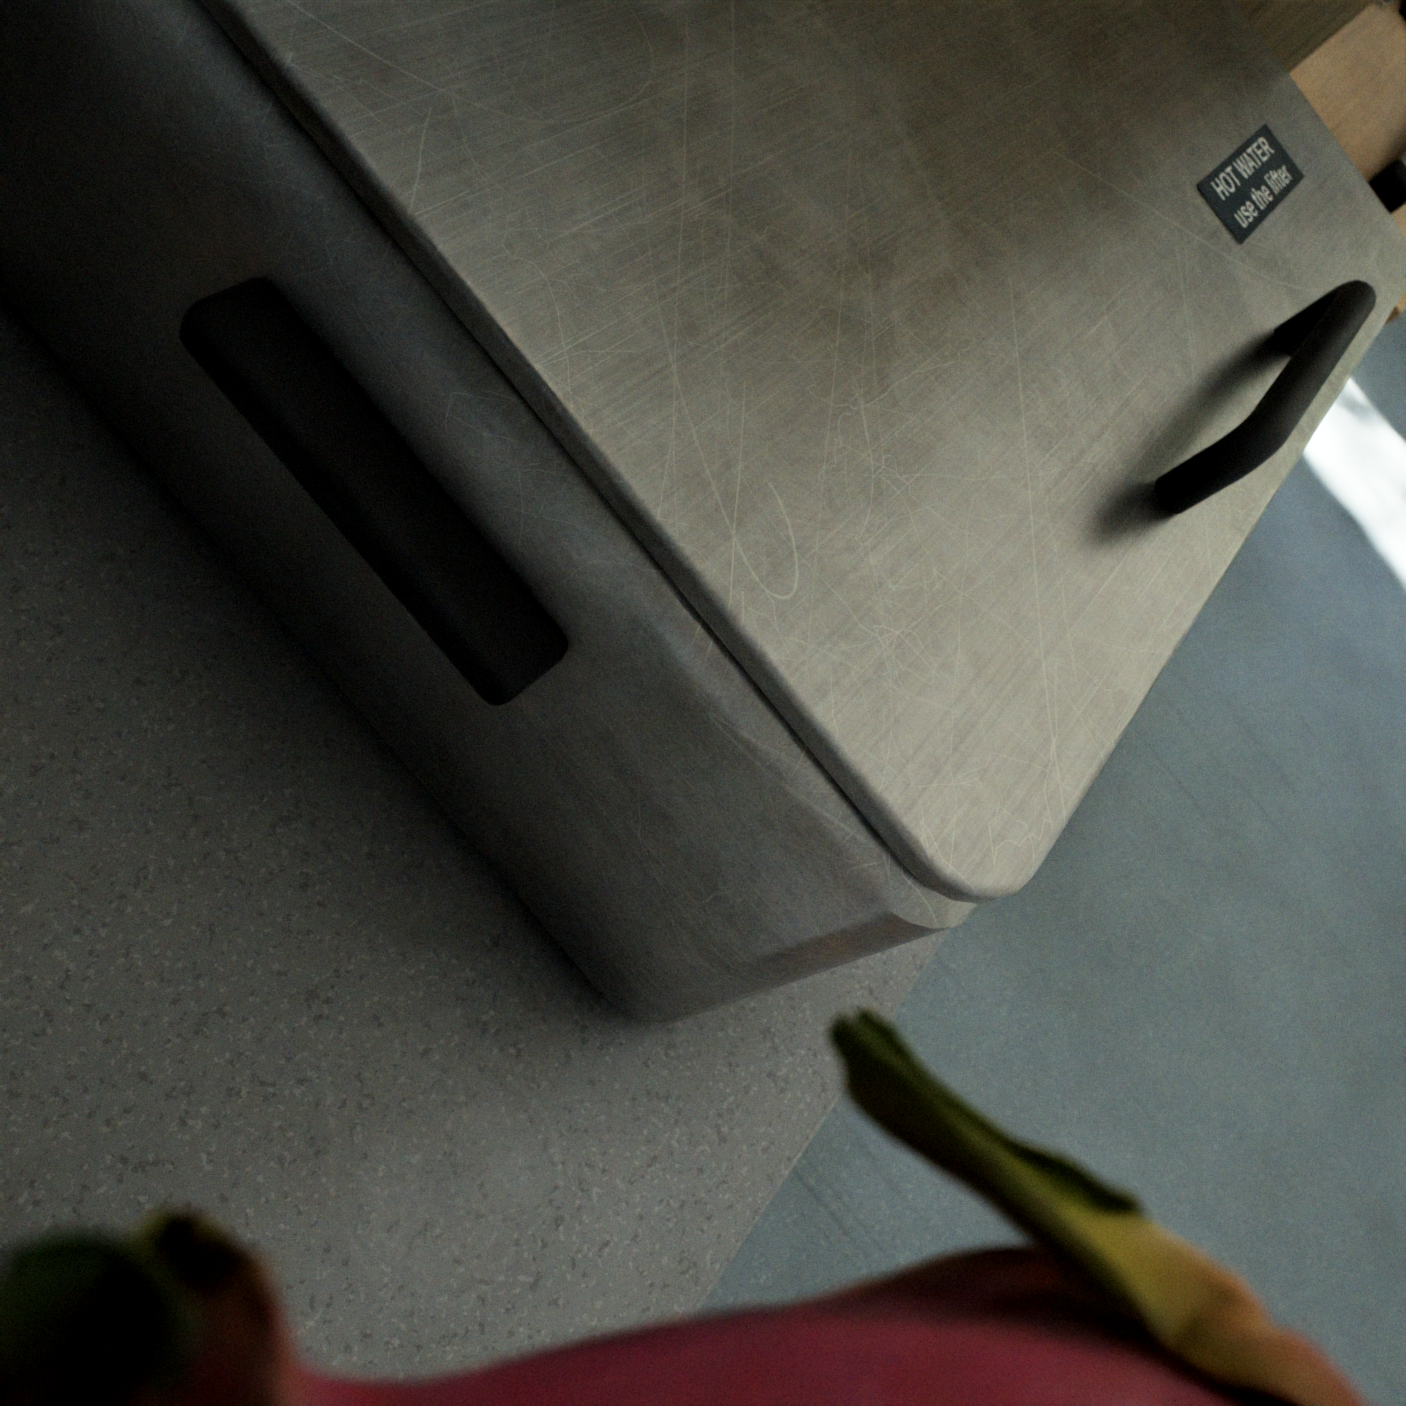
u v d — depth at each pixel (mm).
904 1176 1559
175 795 386
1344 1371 1857
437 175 303
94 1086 347
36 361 412
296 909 394
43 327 397
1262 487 470
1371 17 1777
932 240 410
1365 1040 2177
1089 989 1854
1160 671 394
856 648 324
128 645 395
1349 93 1618
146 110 318
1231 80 595
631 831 367
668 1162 431
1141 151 516
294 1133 371
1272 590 2551
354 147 294
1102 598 390
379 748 428
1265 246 548
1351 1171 2030
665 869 367
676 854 360
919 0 461
